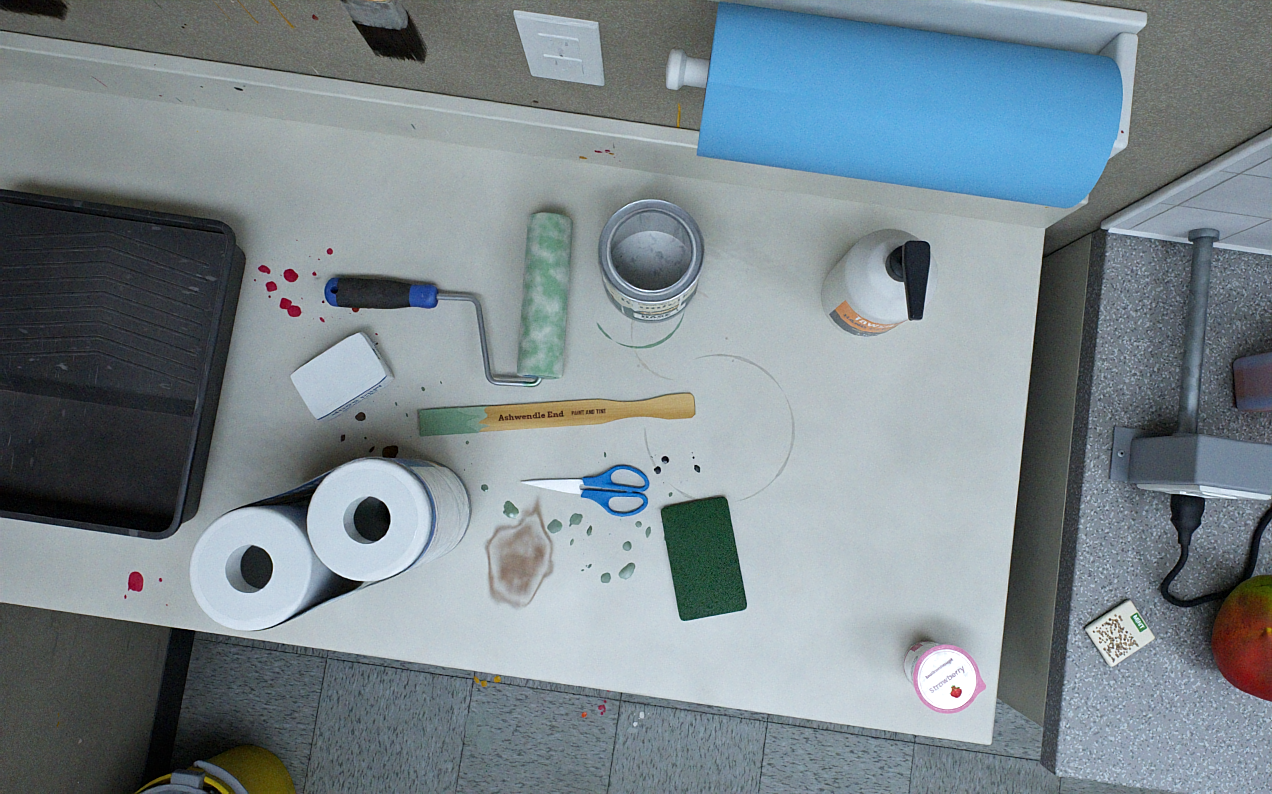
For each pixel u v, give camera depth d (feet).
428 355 3.312
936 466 3.298
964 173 2.021
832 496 3.282
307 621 3.212
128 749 5.457
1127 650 3.220
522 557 3.243
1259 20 1.995
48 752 4.679
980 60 1.944
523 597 3.231
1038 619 3.499
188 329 3.180
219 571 2.579
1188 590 3.267
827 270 3.365
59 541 3.227
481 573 3.237
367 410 3.289
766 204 3.386
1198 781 3.202
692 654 3.220
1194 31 2.073
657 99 2.876
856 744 6.061
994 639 3.240
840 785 6.033
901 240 2.873
